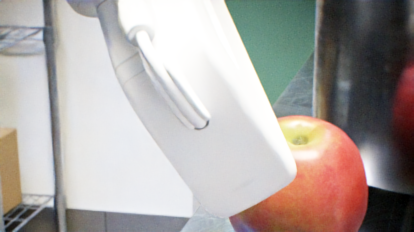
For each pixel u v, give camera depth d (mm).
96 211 2917
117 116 2804
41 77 2827
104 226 2926
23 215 2985
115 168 2858
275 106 813
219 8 440
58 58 2795
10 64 2839
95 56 2764
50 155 2899
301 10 2580
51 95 2768
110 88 2783
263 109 391
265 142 376
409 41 553
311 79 890
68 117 2845
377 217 586
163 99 363
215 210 393
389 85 568
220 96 364
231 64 368
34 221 2982
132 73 364
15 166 2761
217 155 377
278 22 2605
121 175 2860
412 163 572
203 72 359
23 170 2938
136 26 347
